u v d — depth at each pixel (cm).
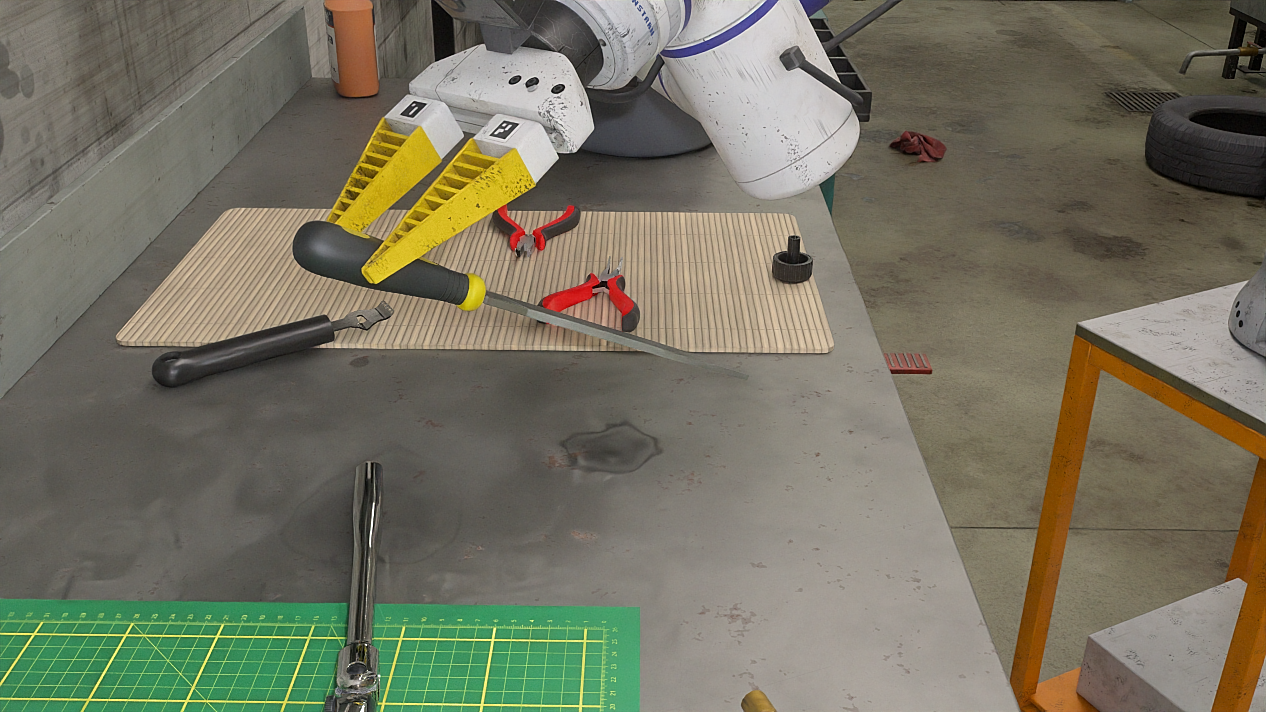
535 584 71.8
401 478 81.9
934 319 316.7
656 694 63.7
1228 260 353.5
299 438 86.4
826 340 99.8
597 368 96.2
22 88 100.2
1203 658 163.6
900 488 81.2
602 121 140.3
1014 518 236.6
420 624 68.1
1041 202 396.4
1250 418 128.2
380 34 237.2
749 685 64.3
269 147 146.5
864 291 332.4
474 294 71.3
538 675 64.5
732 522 77.5
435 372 95.4
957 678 64.9
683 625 68.6
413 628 67.8
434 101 74.2
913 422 269.3
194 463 83.4
